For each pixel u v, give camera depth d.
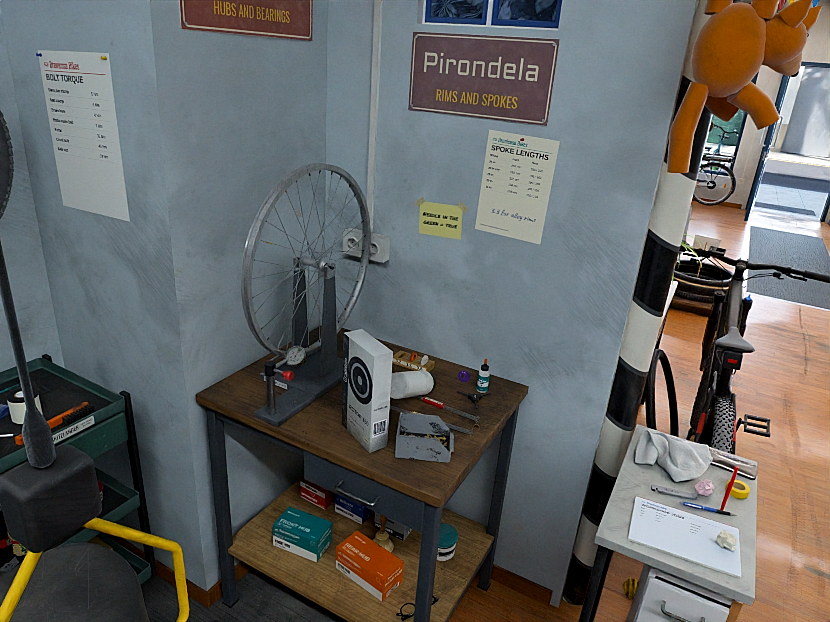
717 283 4.837
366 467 1.452
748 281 5.817
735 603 1.339
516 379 1.910
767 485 2.858
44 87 1.574
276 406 1.639
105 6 1.370
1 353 1.800
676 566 1.334
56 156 1.644
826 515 2.679
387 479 1.428
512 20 1.598
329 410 1.672
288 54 1.721
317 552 1.901
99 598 0.459
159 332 1.667
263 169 1.750
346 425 1.585
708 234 7.515
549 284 1.752
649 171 1.520
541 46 1.548
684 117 1.311
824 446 3.204
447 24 1.688
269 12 1.610
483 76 1.648
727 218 8.497
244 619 1.996
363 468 1.457
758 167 8.952
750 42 1.208
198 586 2.023
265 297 1.903
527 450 1.976
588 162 1.587
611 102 1.512
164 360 1.698
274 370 1.545
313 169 1.588
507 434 1.910
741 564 1.350
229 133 1.600
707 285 4.863
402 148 1.847
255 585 2.128
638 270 1.649
